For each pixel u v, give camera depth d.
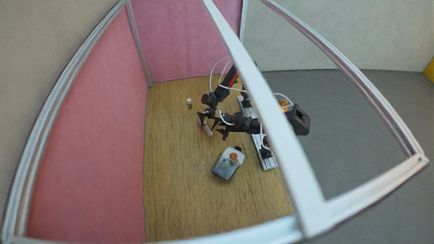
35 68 0.321
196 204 0.895
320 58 2.894
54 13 0.372
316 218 0.169
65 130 0.374
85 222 0.371
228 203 0.901
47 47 0.363
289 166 0.211
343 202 0.192
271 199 0.912
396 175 0.214
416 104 2.703
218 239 0.172
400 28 2.410
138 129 1.050
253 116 1.237
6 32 0.210
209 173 1.008
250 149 1.110
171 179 0.978
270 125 0.250
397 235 1.253
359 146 2.047
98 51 0.596
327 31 2.439
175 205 0.886
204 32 1.224
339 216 0.181
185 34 1.209
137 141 0.986
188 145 1.121
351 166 1.868
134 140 0.935
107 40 0.680
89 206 0.411
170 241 0.767
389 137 2.136
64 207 0.309
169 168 1.020
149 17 1.042
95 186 0.469
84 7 0.547
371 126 2.270
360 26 2.381
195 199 0.912
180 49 1.295
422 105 2.703
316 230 0.160
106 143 0.609
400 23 2.308
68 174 0.354
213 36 1.268
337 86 2.832
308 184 0.195
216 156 1.077
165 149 1.098
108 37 0.689
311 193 0.188
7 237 0.129
